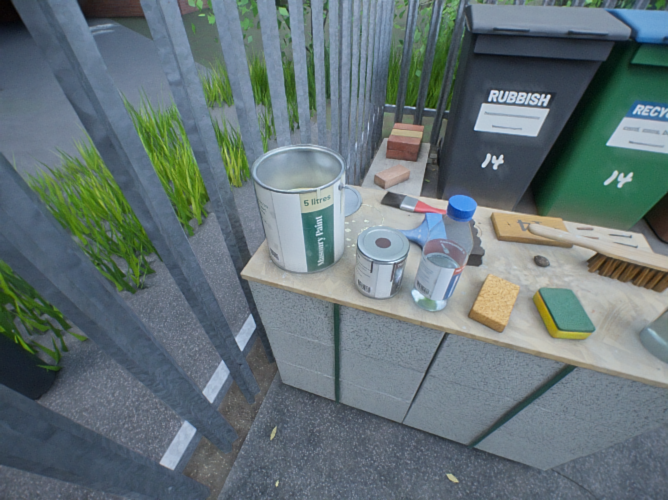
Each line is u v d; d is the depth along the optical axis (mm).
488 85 1396
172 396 598
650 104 1255
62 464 404
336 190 545
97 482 465
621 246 607
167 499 655
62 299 363
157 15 400
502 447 864
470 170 1719
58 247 348
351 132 1546
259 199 567
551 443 749
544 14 1270
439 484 911
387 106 2364
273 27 672
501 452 892
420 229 710
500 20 1220
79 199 1986
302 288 626
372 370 790
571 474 918
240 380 895
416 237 698
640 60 1150
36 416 357
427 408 843
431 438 1002
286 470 942
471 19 1288
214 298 670
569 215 1723
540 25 1171
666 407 518
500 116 1474
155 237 486
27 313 1392
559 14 1264
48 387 1134
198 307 628
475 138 1585
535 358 541
